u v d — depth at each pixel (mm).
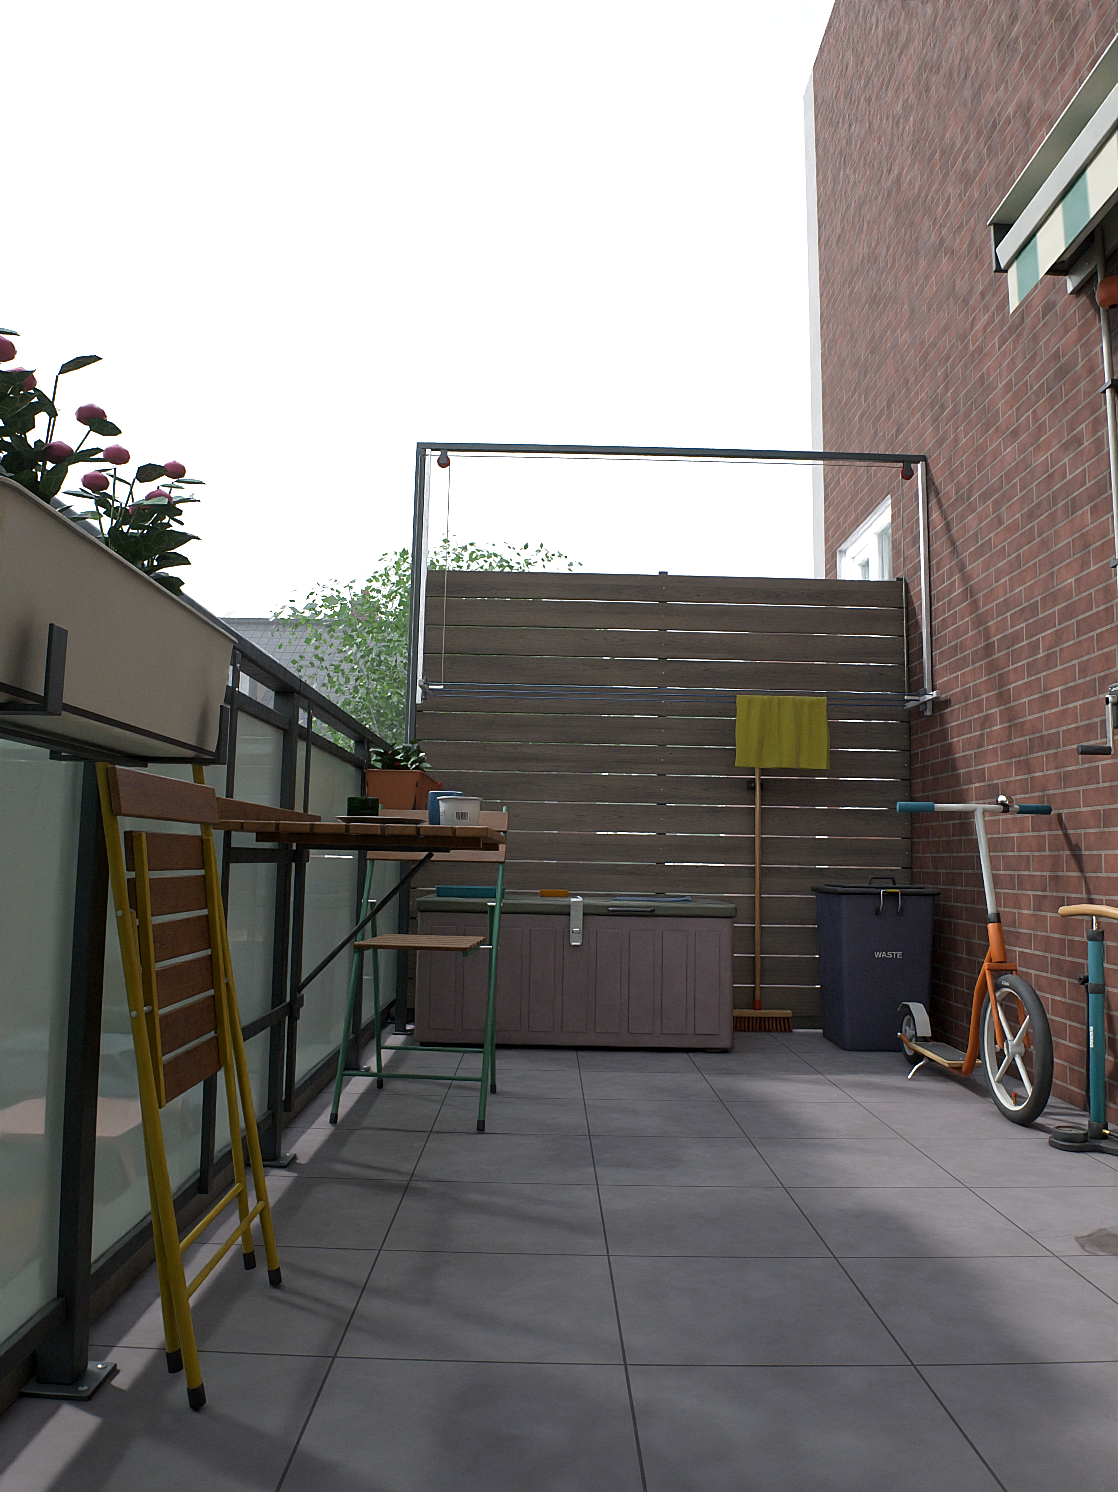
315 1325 1477
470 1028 3716
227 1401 1253
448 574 4477
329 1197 2052
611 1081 3220
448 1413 1245
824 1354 1416
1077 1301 1585
